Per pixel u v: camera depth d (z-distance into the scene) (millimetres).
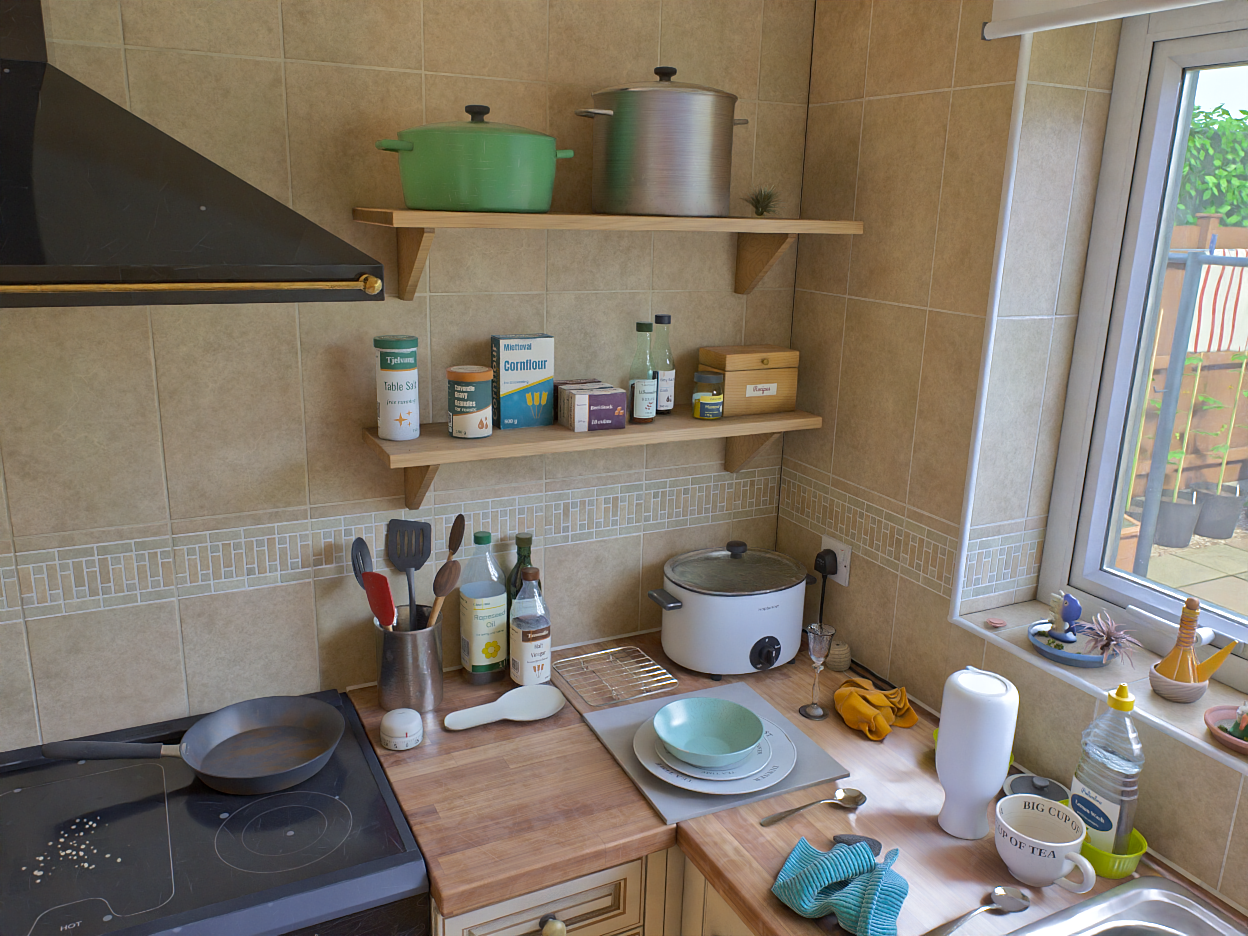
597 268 1814
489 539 1781
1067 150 1557
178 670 1648
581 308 1820
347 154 1568
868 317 1833
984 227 1568
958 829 1418
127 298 1105
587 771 1558
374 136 1580
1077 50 1514
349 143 1565
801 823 1443
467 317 1725
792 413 1910
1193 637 1417
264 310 1569
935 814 1474
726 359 1827
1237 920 1271
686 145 1558
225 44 1453
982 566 1711
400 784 1509
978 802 1397
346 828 1393
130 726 1635
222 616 1659
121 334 1485
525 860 1344
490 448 1590
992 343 1583
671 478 2005
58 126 1129
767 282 1993
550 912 1402
